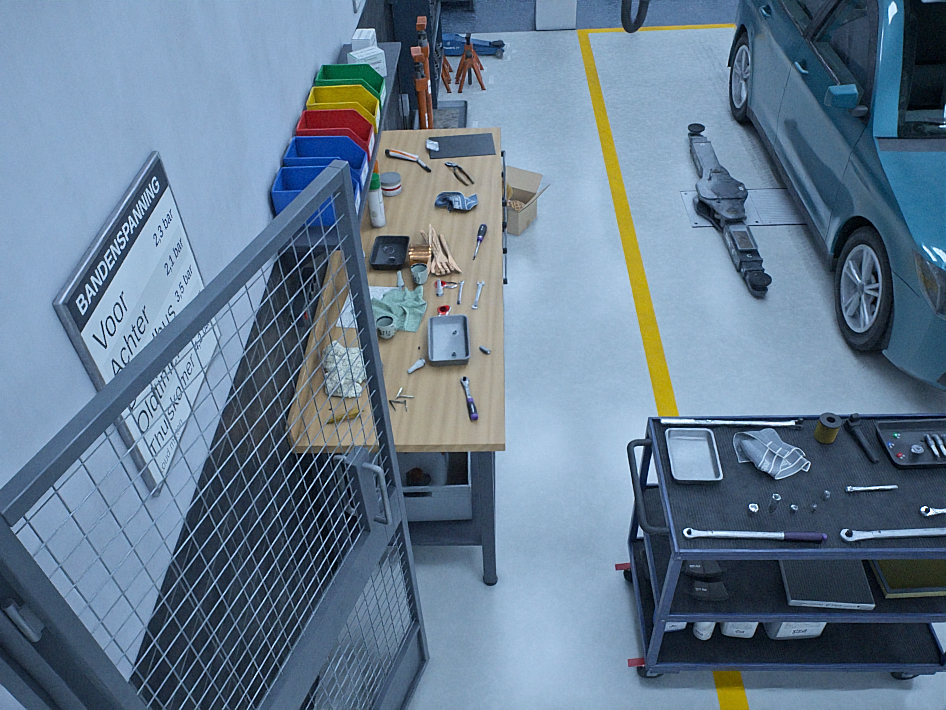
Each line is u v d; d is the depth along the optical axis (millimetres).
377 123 2865
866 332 3828
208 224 1886
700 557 2185
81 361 1310
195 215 1807
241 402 2079
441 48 6135
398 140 4027
